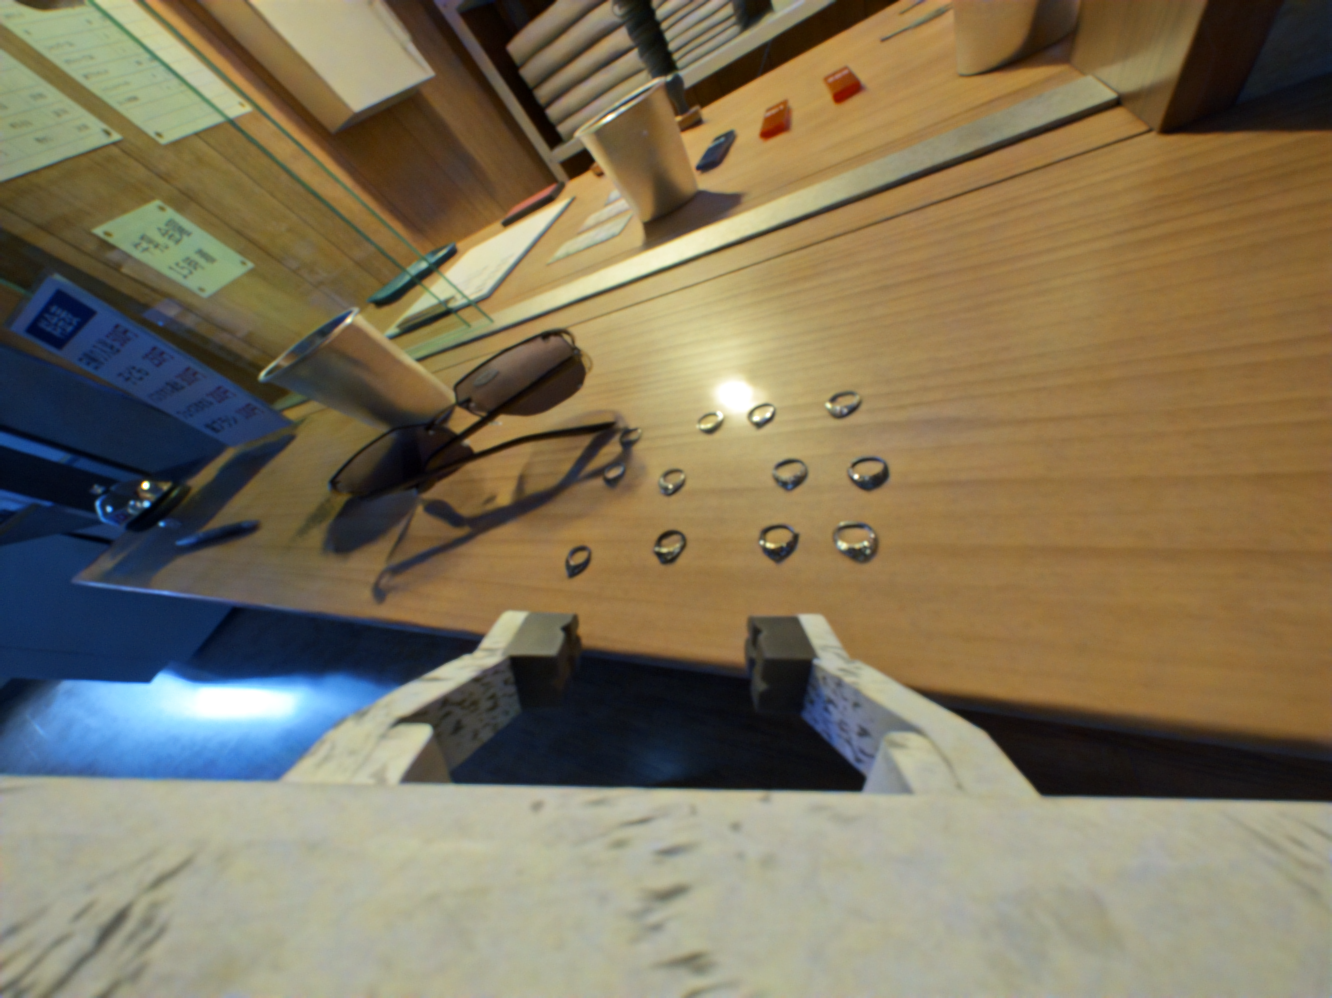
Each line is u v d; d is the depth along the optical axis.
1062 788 0.664
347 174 0.854
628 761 0.969
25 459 1.216
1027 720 0.728
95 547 1.935
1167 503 0.091
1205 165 0.143
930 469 0.119
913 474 0.120
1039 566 0.094
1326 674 0.068
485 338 0.377
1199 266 0.121
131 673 1.988
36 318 0.379
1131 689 0.076
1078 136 0.183
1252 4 0.131
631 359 0.235
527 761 1.074
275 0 0.702
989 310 0.145
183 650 2.134
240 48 0.726
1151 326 0.116
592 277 0.340
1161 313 0.117
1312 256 0.109
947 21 0.362
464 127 1.112
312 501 0.314
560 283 0.381
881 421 0.136
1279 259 0.112
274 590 0.251
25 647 1.761
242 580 0.280
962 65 0.270
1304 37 0.141
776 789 0.820
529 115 1.330
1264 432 0.091
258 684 1.809
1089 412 0.109
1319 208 0.116
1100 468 0.100
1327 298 0.102
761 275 0.229
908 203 0.210
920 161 0.223
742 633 0.113
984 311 0.146
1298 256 0.111
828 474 0.132
